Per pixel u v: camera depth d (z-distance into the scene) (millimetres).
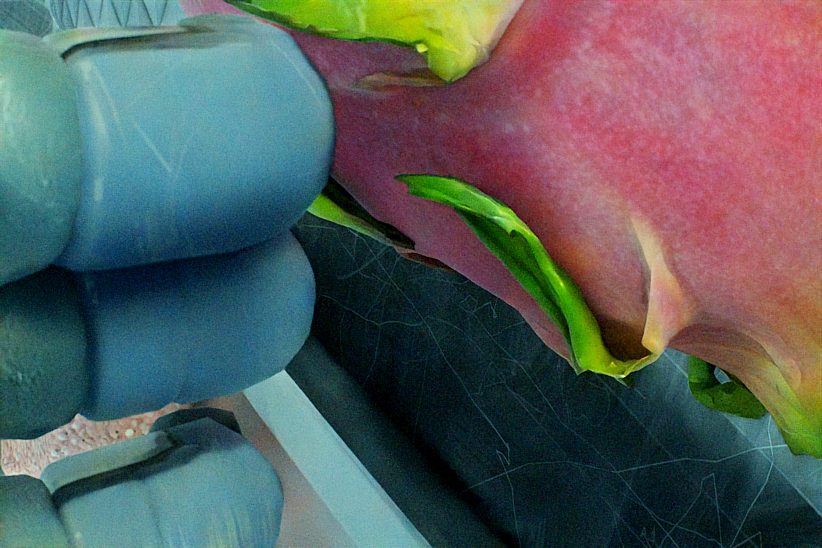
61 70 52
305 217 275
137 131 53
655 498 172
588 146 89
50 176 51
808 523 145
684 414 165
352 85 91
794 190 90
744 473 155
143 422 336
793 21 83
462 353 217
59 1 395
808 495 145
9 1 525
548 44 84
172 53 55
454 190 88
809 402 107
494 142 91
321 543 272
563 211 93
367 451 172
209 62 56
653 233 93
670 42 83
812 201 91
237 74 57
